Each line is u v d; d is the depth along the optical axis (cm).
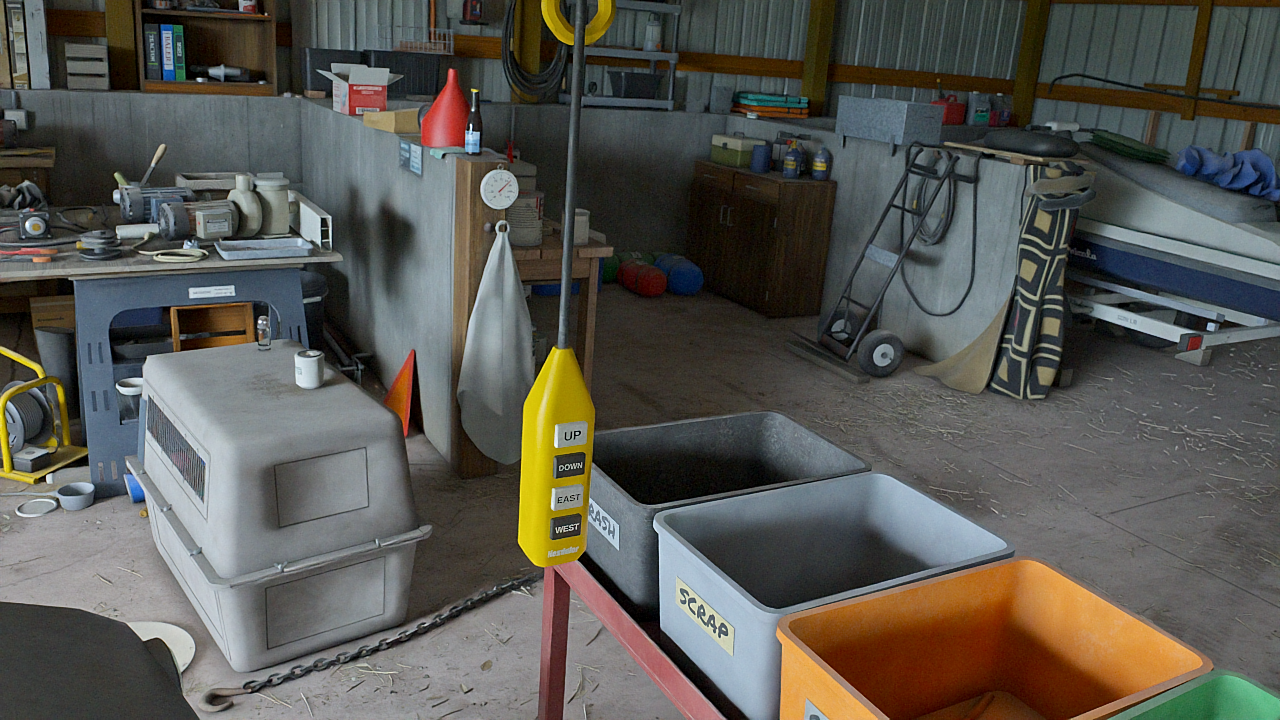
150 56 524.6
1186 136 768.3
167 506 259.2
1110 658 114.2
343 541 245.3
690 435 162.0
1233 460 436.7
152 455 271.6
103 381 323.8
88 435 321.5
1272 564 339.9
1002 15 861.5
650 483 160.4
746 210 621.1
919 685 119.6
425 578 292.4
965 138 829.3
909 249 561.9
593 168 669.1
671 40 712.4
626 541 135.5
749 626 111.2
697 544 132.5
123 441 327.1
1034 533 351.5
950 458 414.9
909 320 566.8
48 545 292.0
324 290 483.7
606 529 140.8
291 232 374.8
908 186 558.2
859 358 511.7
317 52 564.0
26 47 504.5
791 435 165.5
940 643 119.6
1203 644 287.1
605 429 417.7
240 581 227.4
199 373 265.4
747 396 471.9
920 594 115.6
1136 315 508.4
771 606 142.3
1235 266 452.0
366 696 237.9
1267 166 492.3
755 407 457.9
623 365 503.6
